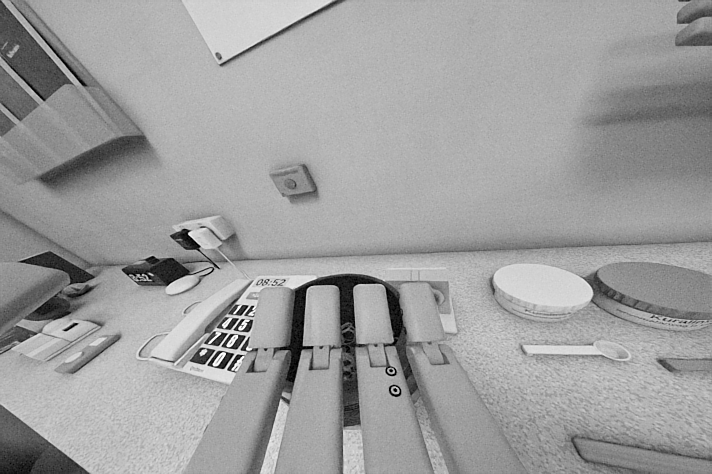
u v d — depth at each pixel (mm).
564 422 166
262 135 340
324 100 284
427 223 384
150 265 559
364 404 57
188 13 253
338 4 219
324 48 246
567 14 190
